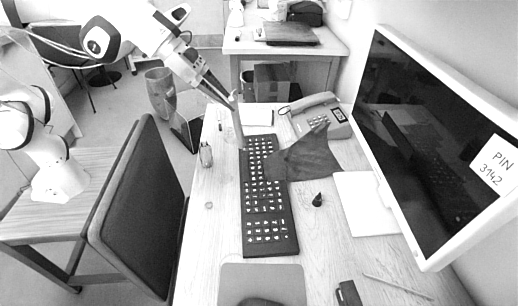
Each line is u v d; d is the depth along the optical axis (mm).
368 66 657
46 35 1846
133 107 2393
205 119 992
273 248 585
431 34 616
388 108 568
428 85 428
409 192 490
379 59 597
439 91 402
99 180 971
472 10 500
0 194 1317
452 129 376
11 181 1380
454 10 542
